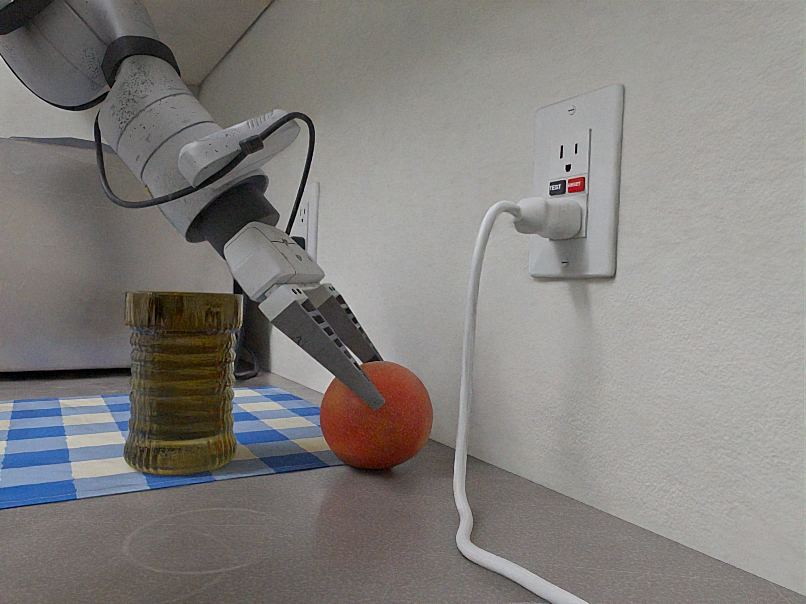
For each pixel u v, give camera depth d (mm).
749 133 301
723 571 295
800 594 275
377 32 636
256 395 701
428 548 309
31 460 427
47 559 282
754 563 296
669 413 337
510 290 451
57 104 471
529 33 438
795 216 282
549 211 371
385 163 617
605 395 375
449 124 522
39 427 520
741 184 304
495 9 472
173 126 415
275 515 345
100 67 442
